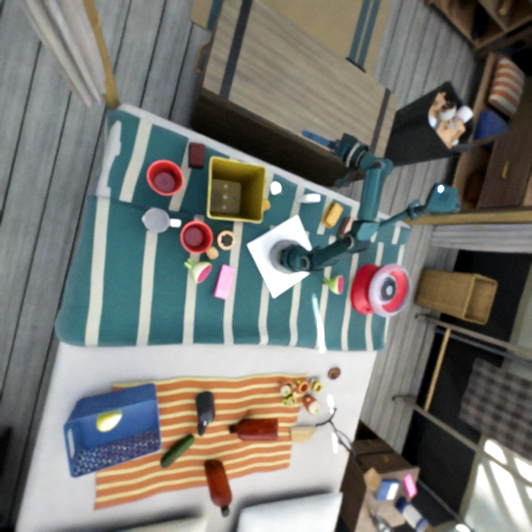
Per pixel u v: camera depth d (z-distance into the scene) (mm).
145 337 909
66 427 788
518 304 2027
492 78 2126
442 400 2358
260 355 1136
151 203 887
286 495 1299
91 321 858
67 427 795
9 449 1288
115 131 827
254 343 1064
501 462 1750
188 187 927
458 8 1920
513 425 1722
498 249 1074
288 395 1198
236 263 1033
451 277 2074
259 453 1200
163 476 1032
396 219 929
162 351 969
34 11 392
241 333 1047
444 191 769
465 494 2066
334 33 1678
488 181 1905
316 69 1180
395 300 1253
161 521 1055
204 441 1082
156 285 926
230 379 1091
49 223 1234
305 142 1236
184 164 911
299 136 1194
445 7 1946
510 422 1741
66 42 471
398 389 2408
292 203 1097
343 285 1263
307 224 1140
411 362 2431
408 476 1679
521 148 1769
